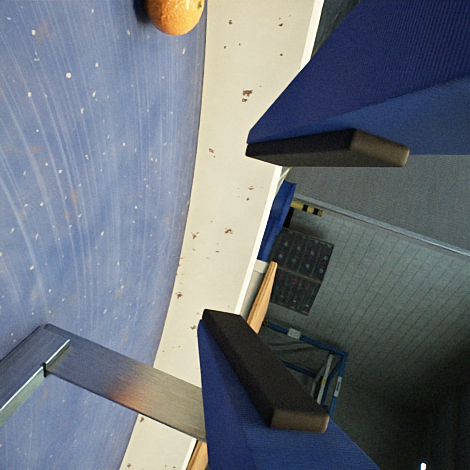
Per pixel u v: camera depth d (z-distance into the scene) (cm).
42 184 33.5
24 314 37.4
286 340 1197.0
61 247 39.2
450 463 941.0
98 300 50.7
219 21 52.2
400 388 1157.7
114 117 40.0
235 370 5.3
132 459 89.8
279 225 631.6
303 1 49.4
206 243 75.5
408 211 820.0
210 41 53.9
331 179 854.9
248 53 54.8
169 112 51.0
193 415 36.8
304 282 777.2
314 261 789.8
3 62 26.0
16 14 25.7
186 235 74.5
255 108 60.2
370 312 974.1
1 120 27.4
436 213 821.7
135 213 52.0
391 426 1180.5
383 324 987.9
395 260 832.8
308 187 836.7
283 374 5.2
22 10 26.0
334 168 878.0
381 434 1164.9
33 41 27.6
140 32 39.1
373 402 1217.6
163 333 83.6
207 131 63.2
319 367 1237.0
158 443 89.8
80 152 36.8
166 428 89.5
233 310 81.9
